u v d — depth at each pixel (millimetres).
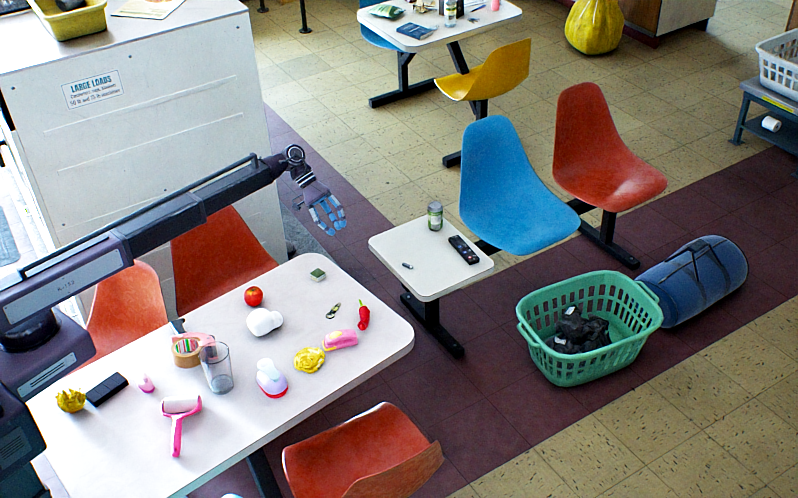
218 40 2963
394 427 2741
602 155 3978
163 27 2855
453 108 5324
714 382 3435
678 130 5007
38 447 1971
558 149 3832
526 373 3514
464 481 3102
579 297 3874
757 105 5205
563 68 5702
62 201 2966
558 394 3416
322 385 2527
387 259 3436
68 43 2781
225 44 2985
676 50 5852
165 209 2247
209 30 2924
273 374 2477
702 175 4622
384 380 3514
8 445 1897
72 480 2288
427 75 5698
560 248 4164
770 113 4881
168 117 3016
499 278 4002
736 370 3482
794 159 4712
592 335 3416
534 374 3508
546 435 3255
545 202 3715
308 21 6496
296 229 4062
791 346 3578
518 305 3475
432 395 3438
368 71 5780
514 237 3515
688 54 5796
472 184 3660
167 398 2449
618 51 5875
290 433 3311
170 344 2691
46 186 2903
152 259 3306
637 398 3384
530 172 3771
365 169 4802
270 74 5801
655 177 3811
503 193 3757
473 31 4528
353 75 5741
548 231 3535
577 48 5840
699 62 5695
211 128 3136
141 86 2898
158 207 2256
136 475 2292
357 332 2702
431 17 4661
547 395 3414
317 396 2493
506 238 3509
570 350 3518
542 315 3602
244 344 2678
